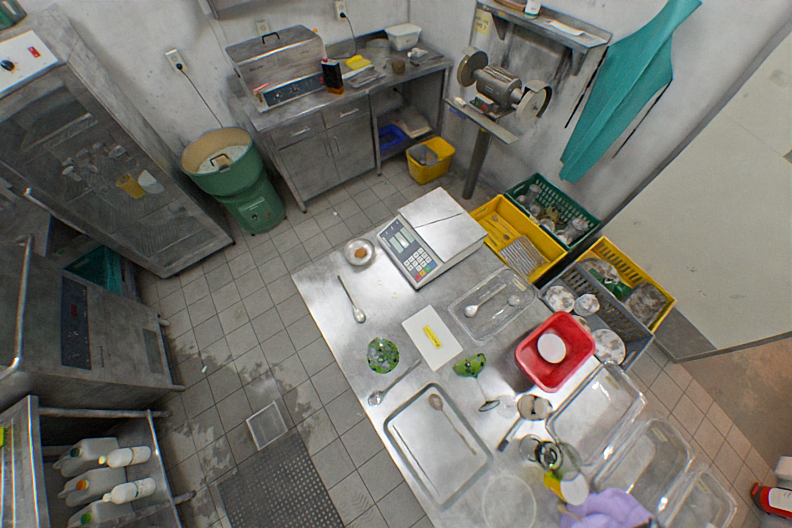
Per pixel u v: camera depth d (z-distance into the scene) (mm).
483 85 1460
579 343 828
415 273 958
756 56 665
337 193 2368
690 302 1337
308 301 965
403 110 2472
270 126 1514
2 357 668
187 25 1325
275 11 1533
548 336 870
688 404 1476
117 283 1592
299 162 1870
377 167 2370
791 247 831
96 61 1075
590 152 1362
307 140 1777
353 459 1402
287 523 1243
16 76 702
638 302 1437
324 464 1389
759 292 1010
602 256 1642
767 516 1099
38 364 785
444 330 904
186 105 1632
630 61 1029
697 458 1324
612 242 1599
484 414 779
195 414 1502
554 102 1487
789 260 854
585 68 1245
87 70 946
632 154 1280
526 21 1186
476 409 787
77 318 1064
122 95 1245
